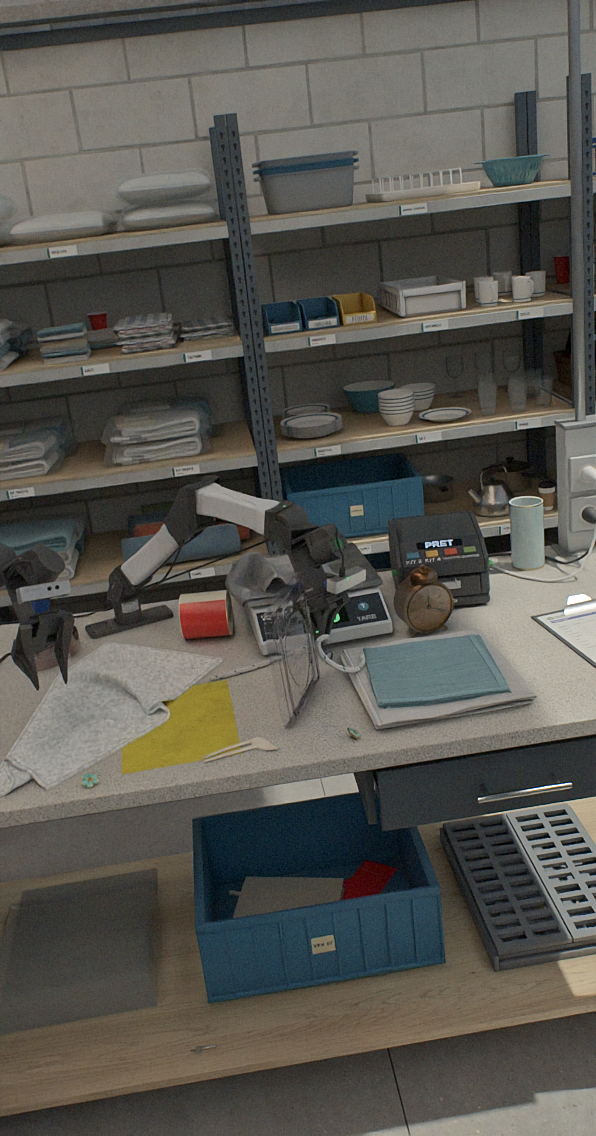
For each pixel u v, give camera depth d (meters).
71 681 2.106
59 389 4.170
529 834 2.525
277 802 3.234
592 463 2.410
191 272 4.078
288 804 2.485
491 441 4.449
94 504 4.344
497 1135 2.035
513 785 1.814
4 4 3.744
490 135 4.035
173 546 2.189
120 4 3.636
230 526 3.868
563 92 4.013
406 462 4.077
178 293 4.098
